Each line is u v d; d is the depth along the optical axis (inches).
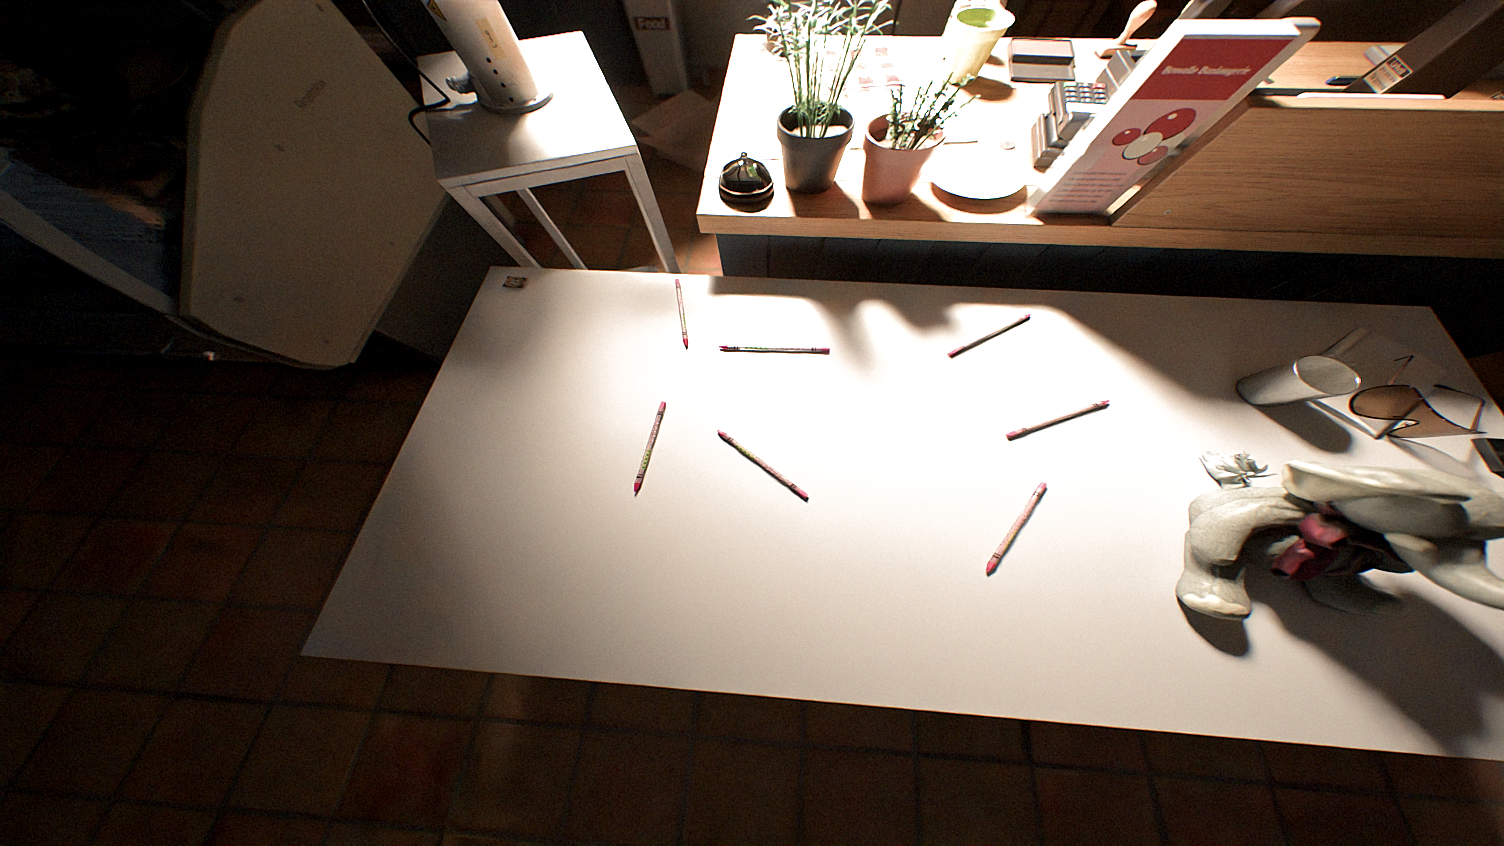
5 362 60.25
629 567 18.74
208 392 57.70
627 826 38.04
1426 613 17.45
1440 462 20.09
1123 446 20.69
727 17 71.18
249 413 56.15
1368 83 20.18
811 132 19.12
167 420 55.93
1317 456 20.31
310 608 46.11
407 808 38.83
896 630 17.53
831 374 22.65
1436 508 12.54
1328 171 17.30
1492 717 15.97
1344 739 15.77
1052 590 18.06
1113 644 17.18
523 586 18.48
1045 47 26.98
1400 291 26.71
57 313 30.99
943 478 20.18
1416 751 15.59
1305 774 38.74
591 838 37.73
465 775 39.76
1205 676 16.67
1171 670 16.77
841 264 27.39
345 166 39.71
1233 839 36.99
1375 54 26.35
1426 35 18.43
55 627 45.68
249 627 45.36
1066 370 22.51
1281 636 17.20
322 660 43.94
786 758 39.89
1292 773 38.78
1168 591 17.96
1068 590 18.05
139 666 44.00
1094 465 20.32
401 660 17.38
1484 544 12.52
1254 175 17.69
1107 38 73.02
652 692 42.28
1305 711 16.15
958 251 25.40
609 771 39.70
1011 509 19.51
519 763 40.06
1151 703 16.33
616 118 23.80
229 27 31.14
